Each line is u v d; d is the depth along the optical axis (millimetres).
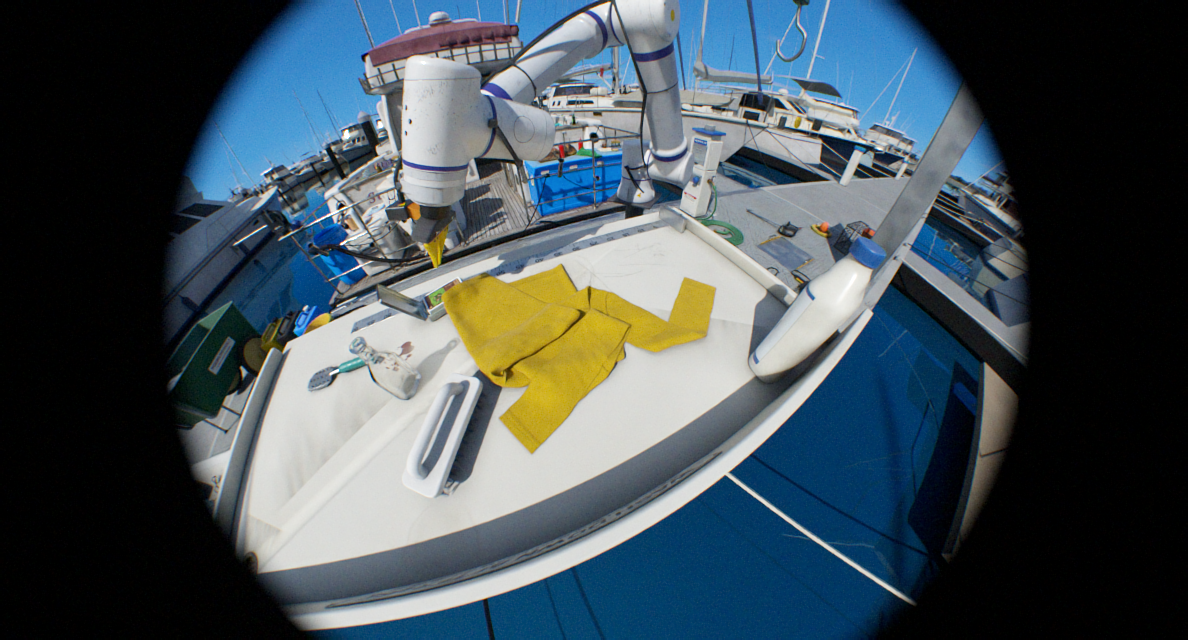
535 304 464
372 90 2446
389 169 2247
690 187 2360
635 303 465
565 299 453
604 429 309
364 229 1803
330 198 1975
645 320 431
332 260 1720
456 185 302
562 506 243
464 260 2115
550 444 296
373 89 2402
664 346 382
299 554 148
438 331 431
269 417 276
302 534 168
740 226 2422
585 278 519
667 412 320
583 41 423
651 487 255
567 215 2613
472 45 2701
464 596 112
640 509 165
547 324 415
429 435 234
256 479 195
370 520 206
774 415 204
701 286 489
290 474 219
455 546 203
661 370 366
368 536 191
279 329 1164
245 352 999
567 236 642
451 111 222
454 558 193
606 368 359
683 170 886
